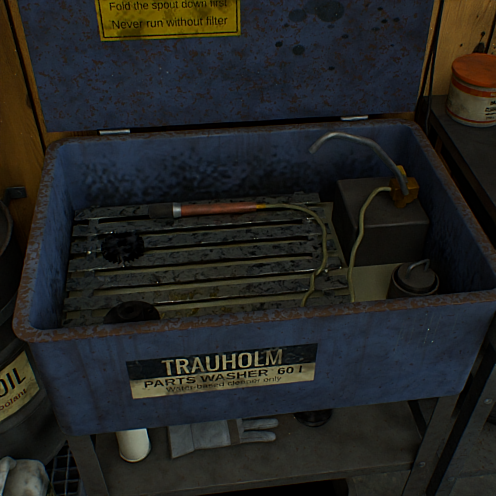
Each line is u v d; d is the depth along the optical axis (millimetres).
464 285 1113
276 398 1086
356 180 1328
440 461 1523
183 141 1285
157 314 1120
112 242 1247
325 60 1248
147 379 999
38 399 1397
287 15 1183
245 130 1298
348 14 1197
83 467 1177
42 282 1013
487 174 1197
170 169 1328
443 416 1224
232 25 1180
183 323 914
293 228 1311
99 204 1366
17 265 1229
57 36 1151
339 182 1322
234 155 1325
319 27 1205
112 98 1238
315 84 1276
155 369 984
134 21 1152
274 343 980
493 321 1068
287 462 1345
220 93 1261
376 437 1392
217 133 1288
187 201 1391
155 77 1223
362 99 1311
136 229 1302
